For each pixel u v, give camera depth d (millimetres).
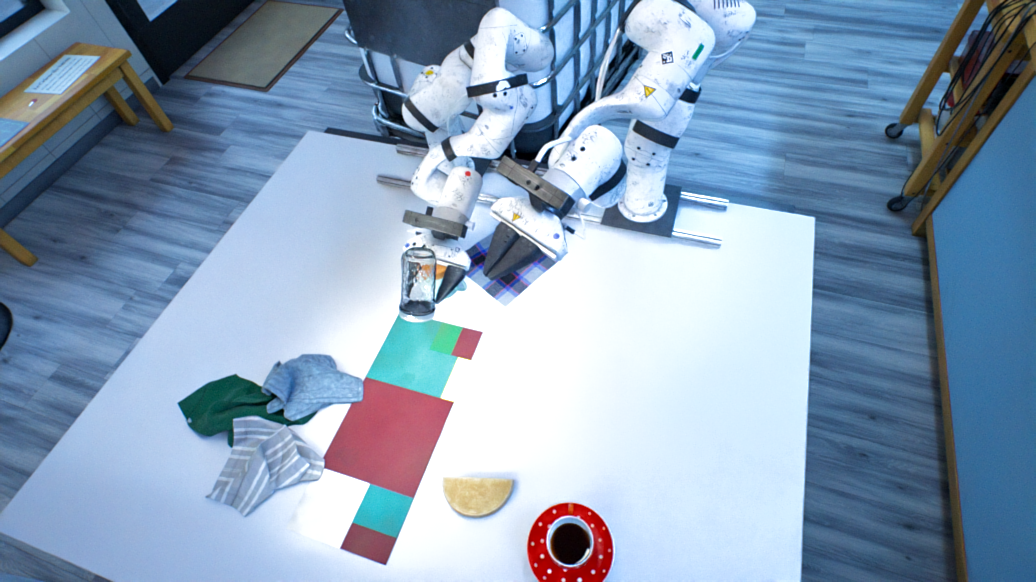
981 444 1544
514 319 1322
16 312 2395
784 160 2599
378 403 1218
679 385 1196
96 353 2243
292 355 1308
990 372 1578
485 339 1296
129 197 2769
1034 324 1439
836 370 1979
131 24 3065
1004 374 1514
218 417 1186
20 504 1146
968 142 2046
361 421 1197
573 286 1366
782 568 983
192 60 3460
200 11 3459
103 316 2349
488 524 1060
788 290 1316
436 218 1096
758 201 1487
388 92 2597
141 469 1172
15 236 2665
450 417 1191
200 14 3464
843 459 1801
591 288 1358
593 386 1209
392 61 2442
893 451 1804
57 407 2113
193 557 1063
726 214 1465
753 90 2910
